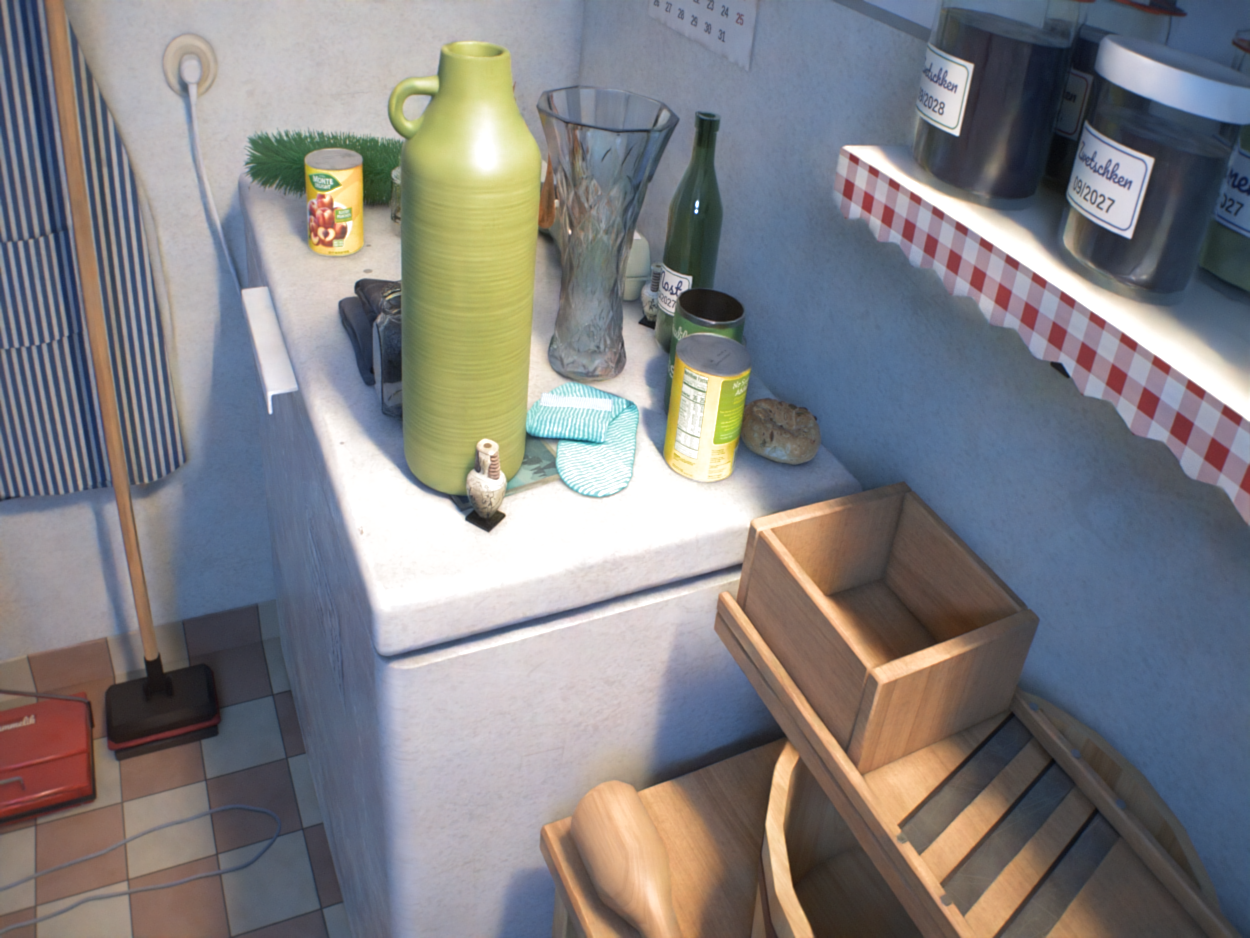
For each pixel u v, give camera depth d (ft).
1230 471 1.567
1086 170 1.846
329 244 4.097
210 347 5.347
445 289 2.600
